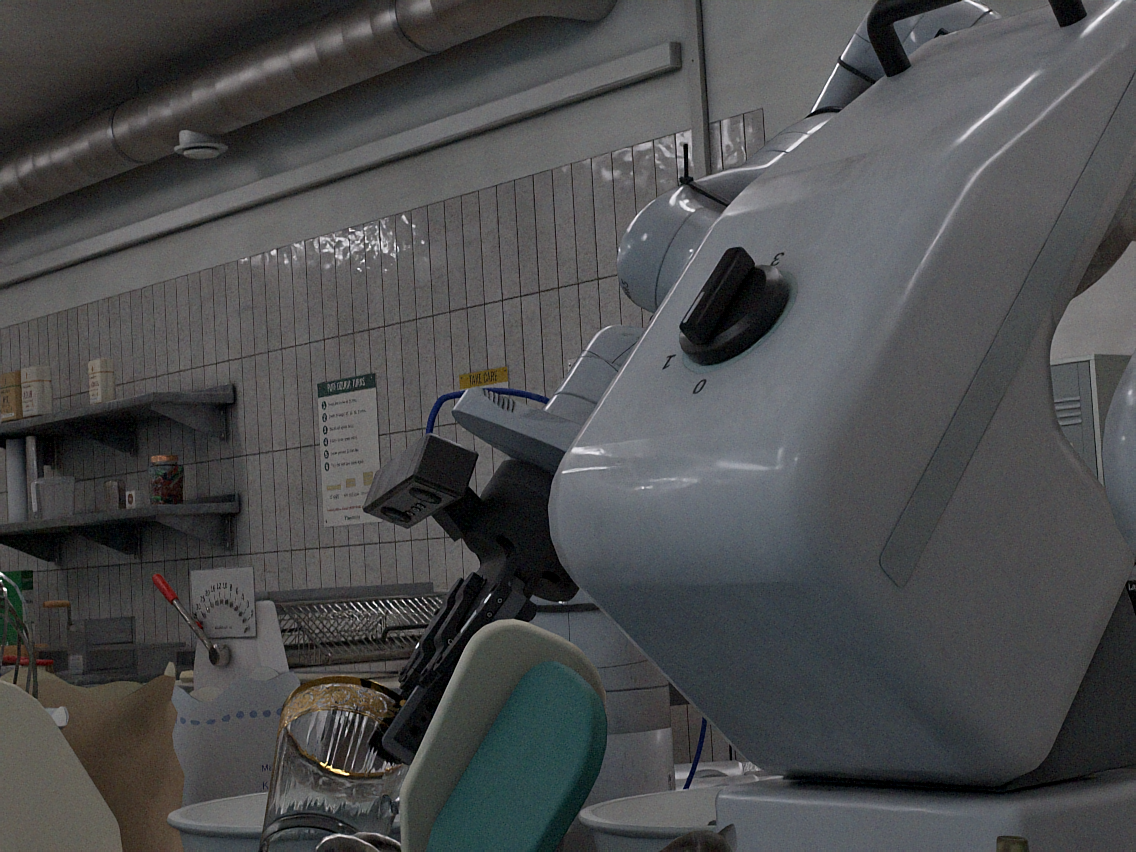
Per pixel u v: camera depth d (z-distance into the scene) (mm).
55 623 7565
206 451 6753
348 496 6125
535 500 1157
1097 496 947
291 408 6367
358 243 6094
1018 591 904
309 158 6298
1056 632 918
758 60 4850
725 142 4930
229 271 6647
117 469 7210
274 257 6443
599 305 5276
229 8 5966
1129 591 3392
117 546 7051
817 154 1022
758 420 861
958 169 914
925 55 1100
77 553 7435
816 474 838
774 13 4811
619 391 959
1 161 7248
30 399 7259
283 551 6401
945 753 897
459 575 5718
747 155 4874
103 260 7297
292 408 6363
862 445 851
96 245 7251
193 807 1426
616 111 5230
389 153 5910
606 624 1521
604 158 5261
